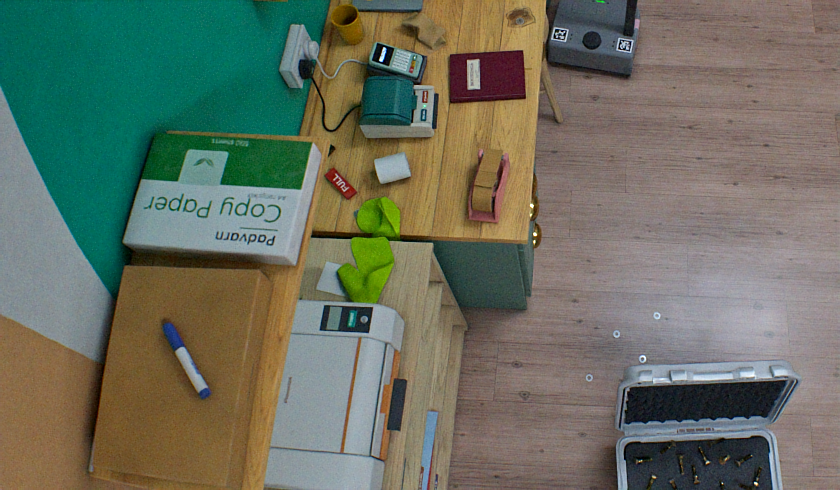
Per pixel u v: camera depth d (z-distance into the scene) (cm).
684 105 301.4
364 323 165.3
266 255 124.9
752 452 227.5
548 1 317.9
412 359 177.6
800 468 241.8
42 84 102.2
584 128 296.4
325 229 198.2
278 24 191.0
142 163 132.6
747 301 266.2
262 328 122.8
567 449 244.2
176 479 106.3
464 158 207.6
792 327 262.3
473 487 239.0
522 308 263.3
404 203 201.6
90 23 113.9
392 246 189.9
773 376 199.7
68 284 110.4
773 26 318.7
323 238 190.7
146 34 131.6
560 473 241.0
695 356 257.6
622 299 266.2
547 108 300.3
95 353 117.7
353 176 205.0
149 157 132.2
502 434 246.1
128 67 126.4
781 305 265.7
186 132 140.3
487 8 230.2
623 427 227.0
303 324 165.1
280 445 154.0
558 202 282.4
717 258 273.1
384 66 213.1
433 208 201.0
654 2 323.9
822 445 245.0
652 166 289.3
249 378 116.4
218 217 127.4
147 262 129.0
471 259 219.0
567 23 299.1
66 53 107.9
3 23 91.7
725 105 301.5
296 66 195.0
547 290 267.4
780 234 277.4
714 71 308.6
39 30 100.3
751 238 276.6
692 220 279.6
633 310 264.5
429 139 210.1
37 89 101.1
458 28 226.8
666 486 223.2
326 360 161.9
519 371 255.0
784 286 268.7
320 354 162.5
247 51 174.1
